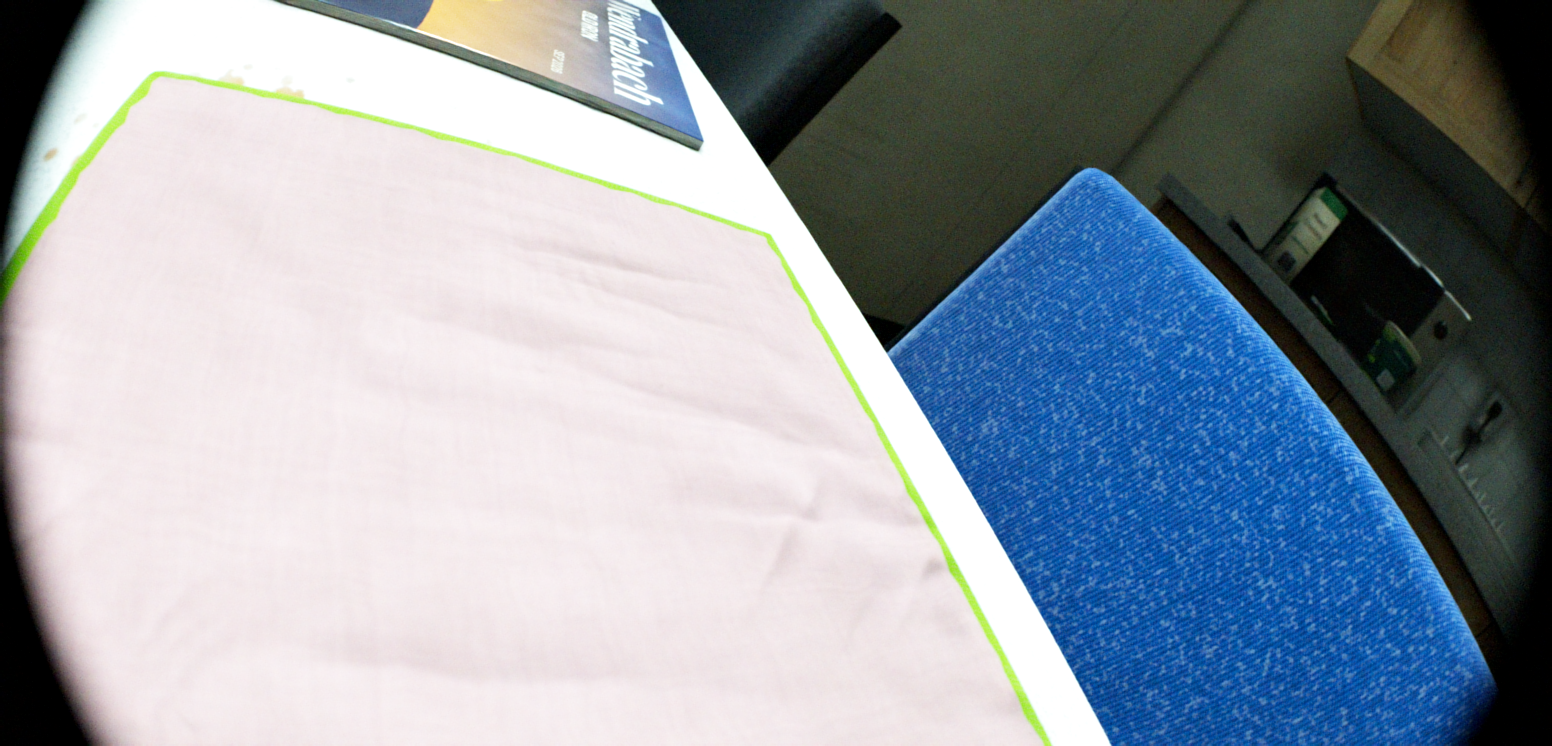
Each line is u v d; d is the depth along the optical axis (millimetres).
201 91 123
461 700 79
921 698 125
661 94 287
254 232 110
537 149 201
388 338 116
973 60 1433
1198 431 290
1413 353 776
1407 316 880
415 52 205
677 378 158
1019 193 1803
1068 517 325
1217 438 282
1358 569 215
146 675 51
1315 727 204
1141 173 1795
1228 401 283
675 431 144
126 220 87
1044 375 358
